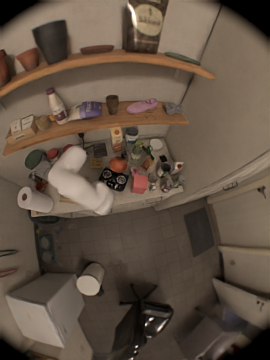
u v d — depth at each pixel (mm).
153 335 546
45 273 1130
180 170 824
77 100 494
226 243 1332
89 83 422
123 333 455
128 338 336
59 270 1188
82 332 733
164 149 914
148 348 674
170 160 879
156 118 527
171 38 237
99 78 410
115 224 1515
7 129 447
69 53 252
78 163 361
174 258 1378
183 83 477
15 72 209
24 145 425
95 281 881
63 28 107
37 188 690
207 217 1619
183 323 906
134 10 98
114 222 1524
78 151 356
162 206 1304
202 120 489
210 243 1458
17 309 330
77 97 477
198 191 650
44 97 401
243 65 151
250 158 280
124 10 122
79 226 1461
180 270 1308
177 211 1635
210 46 216
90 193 350
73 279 1054
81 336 653
